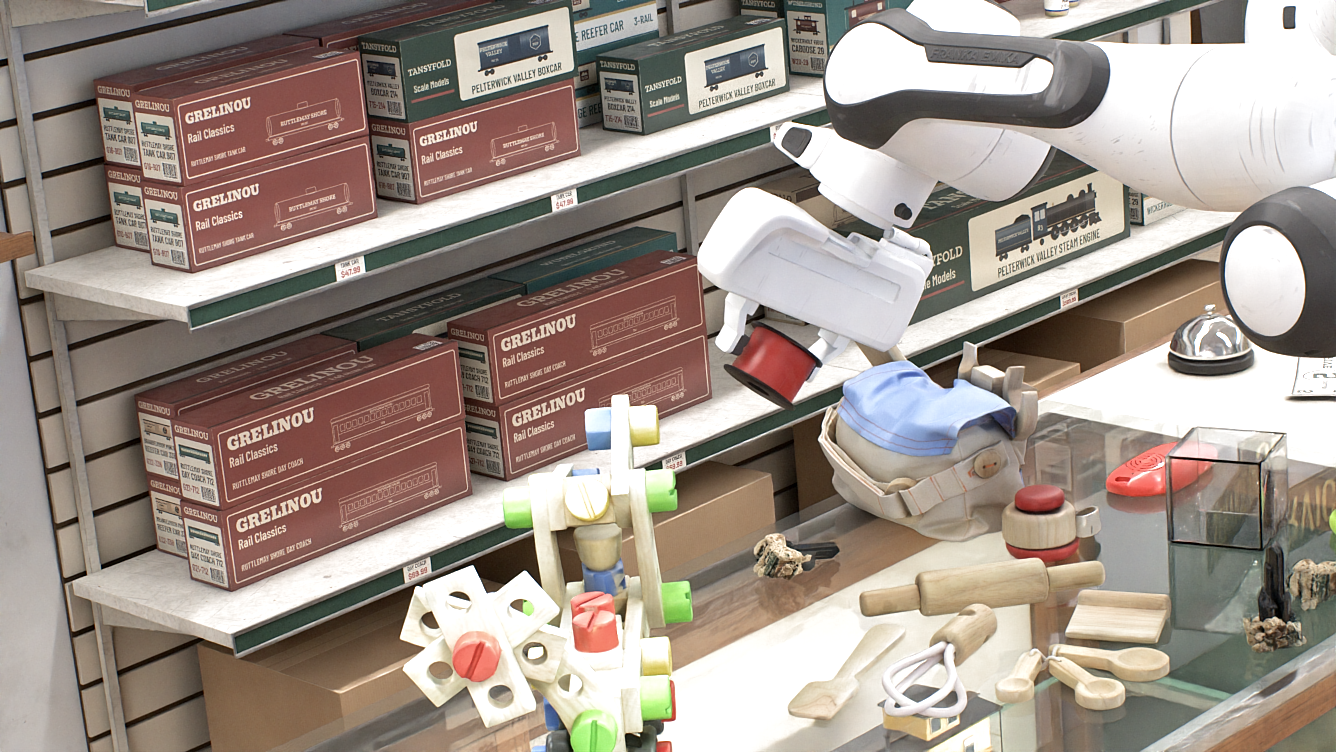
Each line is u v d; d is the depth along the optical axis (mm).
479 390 4050
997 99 1969
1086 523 2403
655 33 4325
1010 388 2450
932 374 4837
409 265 4189
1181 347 2924
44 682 3862
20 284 3724
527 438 4085
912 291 2283
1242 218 1792
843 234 4630
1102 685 2130
